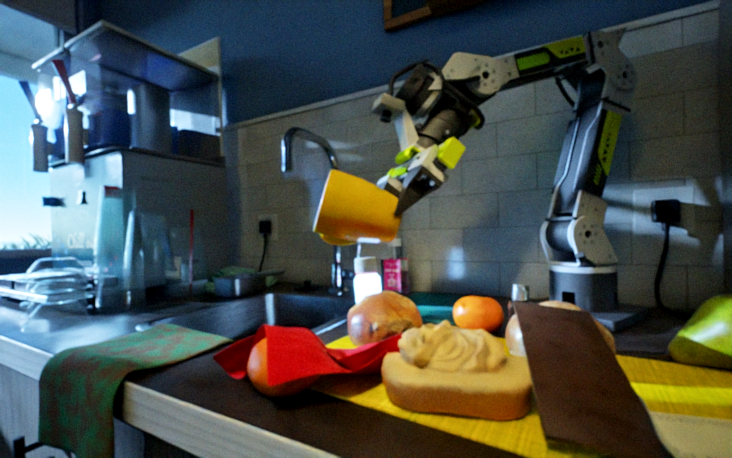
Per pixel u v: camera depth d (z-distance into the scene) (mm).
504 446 226
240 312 749
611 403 235
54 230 980
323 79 969
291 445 239
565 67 585
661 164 601
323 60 967
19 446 451
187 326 640
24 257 1348
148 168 848
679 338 352
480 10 758
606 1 647
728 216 517
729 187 512
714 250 569
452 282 785
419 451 227
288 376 278
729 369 341
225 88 1169
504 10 734
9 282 786
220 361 349
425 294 759
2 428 595
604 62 531
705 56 571
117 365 364
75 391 370
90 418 347
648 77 607
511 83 563
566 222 540
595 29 656
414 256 829
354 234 444
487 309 462
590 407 232
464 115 483
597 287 516
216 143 1058
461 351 284
